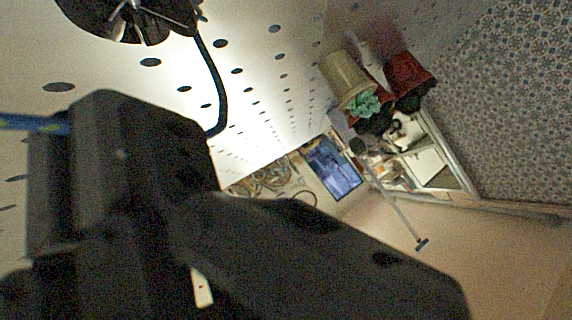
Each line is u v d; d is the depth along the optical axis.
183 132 0.060
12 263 0.317
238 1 0.160
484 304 1.512
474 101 0.899
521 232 1.884
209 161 0.060
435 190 2.000
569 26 0.542
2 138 0.147
